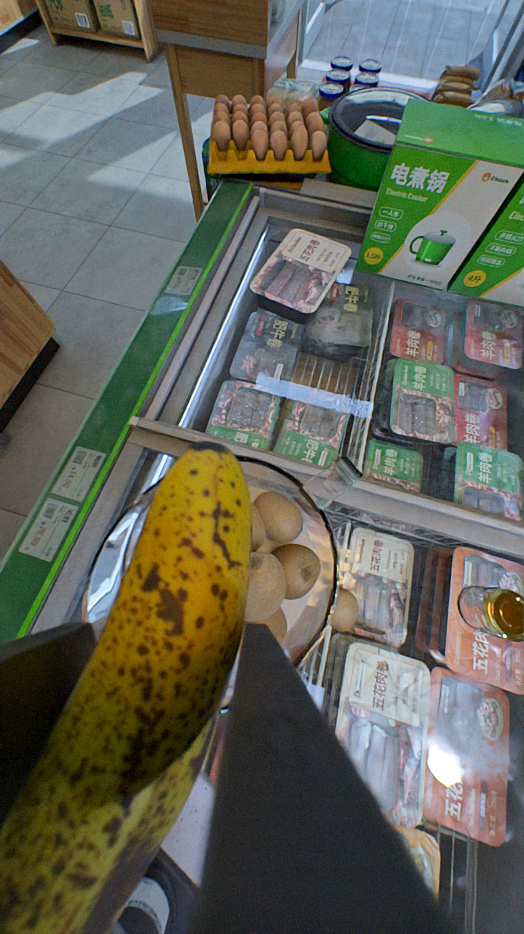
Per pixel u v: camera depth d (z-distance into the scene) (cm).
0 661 5.6
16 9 267.6
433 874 42.1
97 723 6.5
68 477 45.3
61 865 5.7
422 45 293.6
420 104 48.8
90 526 42.3
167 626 7.0
